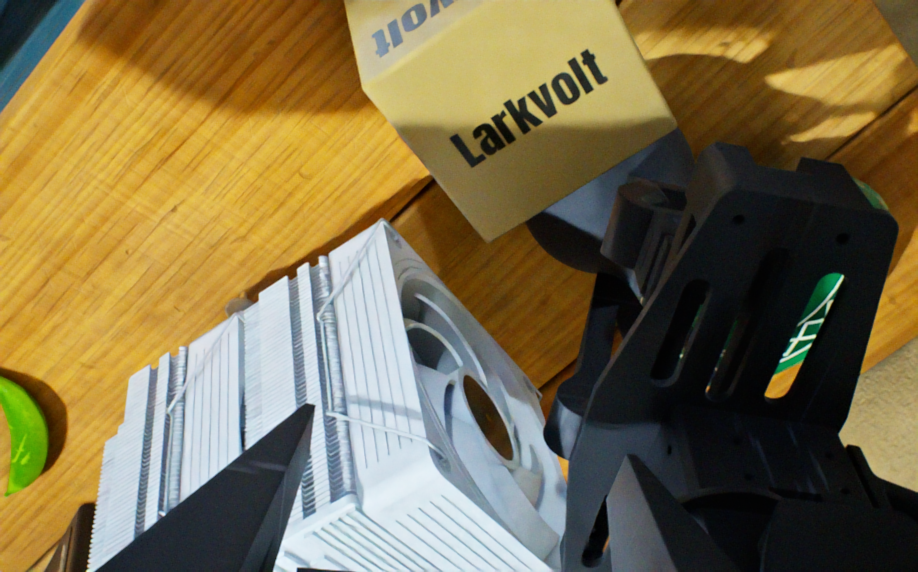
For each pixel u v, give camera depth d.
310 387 0.297
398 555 0.274
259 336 0.336
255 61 0.333
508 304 0.434
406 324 0.311
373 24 0.239
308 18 0.326
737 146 0.218
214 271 0.389
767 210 0.201
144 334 0.404
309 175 0.368
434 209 0.390
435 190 0.384
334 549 0.266
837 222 0.203
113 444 0.344
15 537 0.474
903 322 0.499
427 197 0.386
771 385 0.513
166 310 0.398
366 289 0.317
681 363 0.227
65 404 0.421
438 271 0.413
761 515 0.204
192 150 0.351
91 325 0.395
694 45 0.363
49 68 0.322
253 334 0.338
